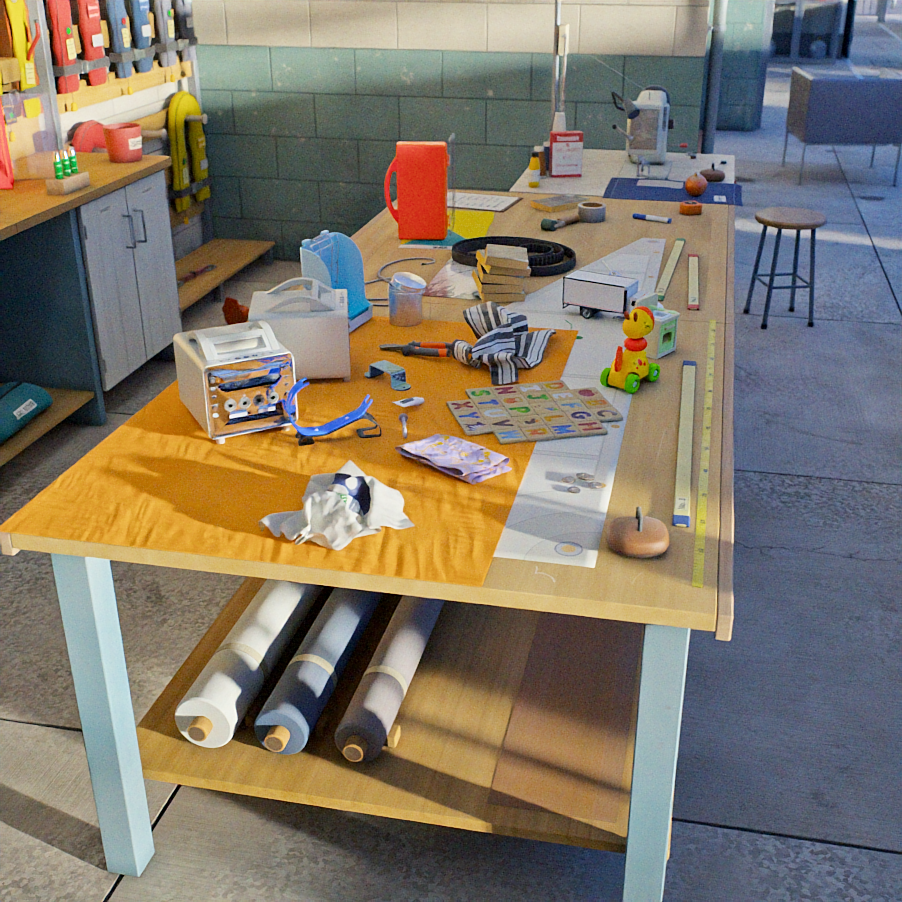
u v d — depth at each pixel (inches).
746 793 97.09
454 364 101.92
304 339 95.34
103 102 199.57
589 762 88.09
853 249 255.36
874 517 141.66
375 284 124.19
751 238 263.86
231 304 204.22
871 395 177.68
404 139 229.37
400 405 91.18
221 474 81.81
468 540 73.26
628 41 212.71
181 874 88.76
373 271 128.71
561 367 101.31
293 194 239.23
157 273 177.54
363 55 224.03
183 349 87.61
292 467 82.87
